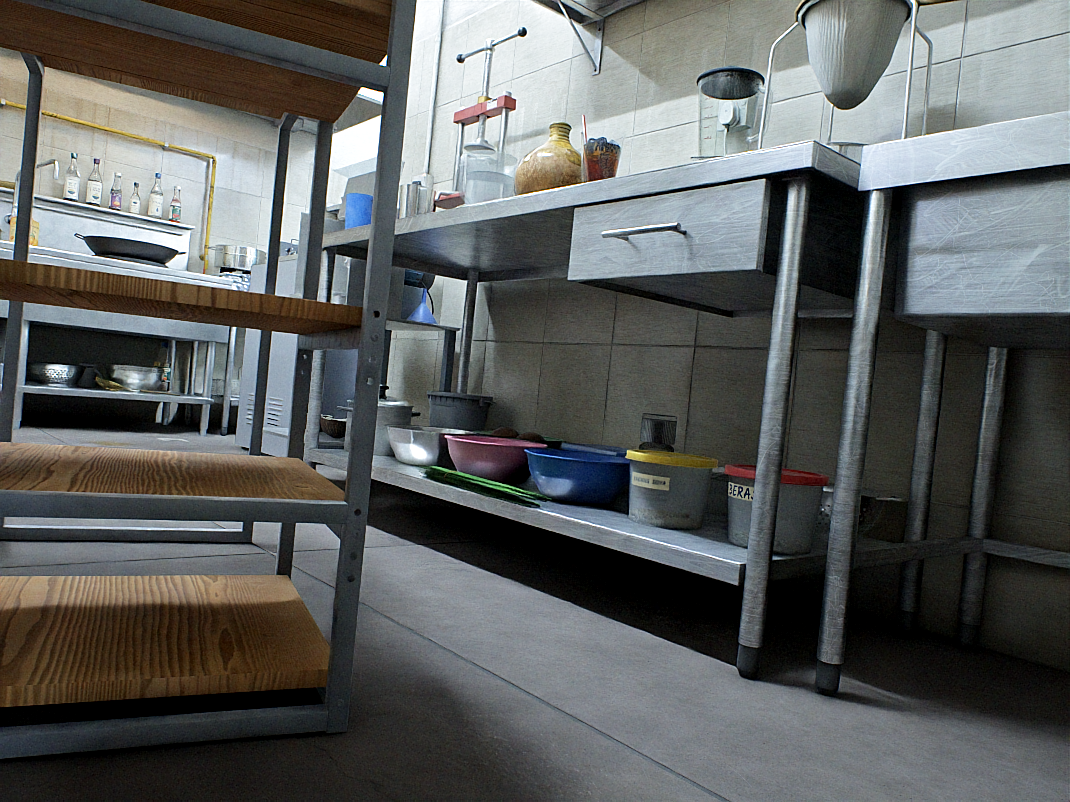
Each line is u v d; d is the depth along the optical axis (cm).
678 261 133.6
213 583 121.6
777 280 122.2
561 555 202.8
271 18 92.9
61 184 439.9
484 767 85.4
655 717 103.8
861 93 156.0
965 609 150.9
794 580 184.6
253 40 81.9
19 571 141.2
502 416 269.5
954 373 161.0
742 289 150.8
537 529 237.9
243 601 114.0
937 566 161.1
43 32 103.9
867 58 152.6
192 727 83.4
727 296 161.9
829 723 107.7
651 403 220.5
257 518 84.8
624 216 143.6
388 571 168.0
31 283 77.4
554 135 174.1
